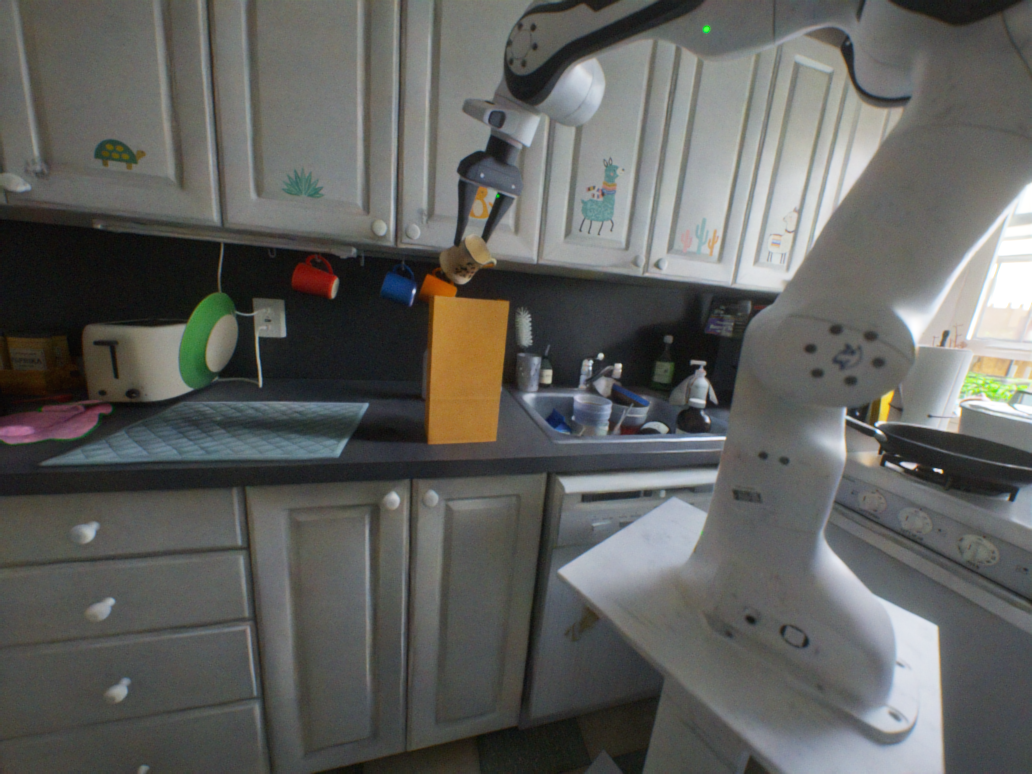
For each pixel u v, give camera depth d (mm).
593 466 755
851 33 348
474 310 705
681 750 455
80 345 986
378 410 912
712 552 405
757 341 327
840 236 310
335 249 889
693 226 1036
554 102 481
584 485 731
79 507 549
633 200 978
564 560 793
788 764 269
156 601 610
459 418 739
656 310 1428
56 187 673
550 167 900
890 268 276
